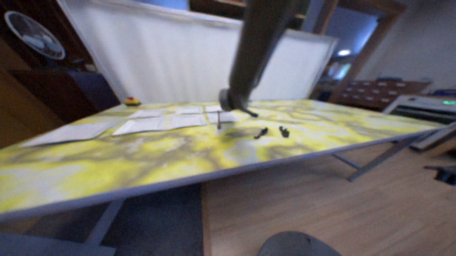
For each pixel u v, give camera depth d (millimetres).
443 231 632
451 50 1311
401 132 459
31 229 594
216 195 793
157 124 456
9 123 1113
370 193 838
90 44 579
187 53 729
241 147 328
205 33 683
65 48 1043
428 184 927
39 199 178
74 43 1037
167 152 297
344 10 1803
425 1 1418
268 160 278
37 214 195
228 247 550
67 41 1019
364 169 831
